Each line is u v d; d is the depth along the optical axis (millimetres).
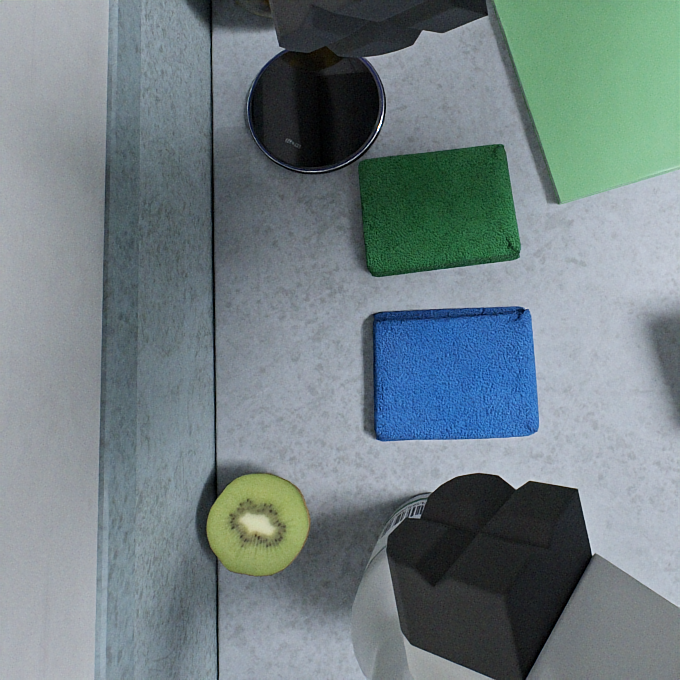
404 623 60
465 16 61
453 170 379
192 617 327
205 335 372
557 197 389
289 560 319
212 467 366
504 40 409
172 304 335
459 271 383
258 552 320
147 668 282
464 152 380
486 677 54
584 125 388
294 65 402
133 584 271
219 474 364
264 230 390
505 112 401
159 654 293
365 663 255
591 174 382
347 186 394
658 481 359
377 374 357
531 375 355
